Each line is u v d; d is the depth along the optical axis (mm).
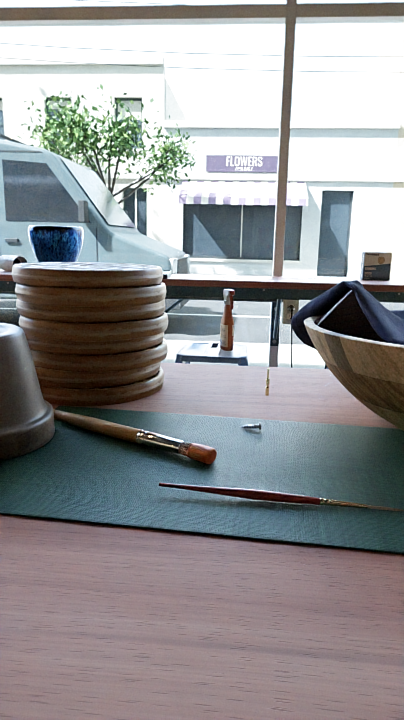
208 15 2442
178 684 217
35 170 6371
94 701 208
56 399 569
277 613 259
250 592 274
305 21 2455
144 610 259
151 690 213
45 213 6476
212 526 333
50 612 256
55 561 297
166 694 212
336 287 542
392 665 229
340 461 435
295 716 203
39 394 462
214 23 2500
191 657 231
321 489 386
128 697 210
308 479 401
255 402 595
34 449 443
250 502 364
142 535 324
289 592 275
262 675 222
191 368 744
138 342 589
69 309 547
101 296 543
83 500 362
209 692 213
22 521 337
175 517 343
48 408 476
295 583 282
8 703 206
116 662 227
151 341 608
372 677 222
